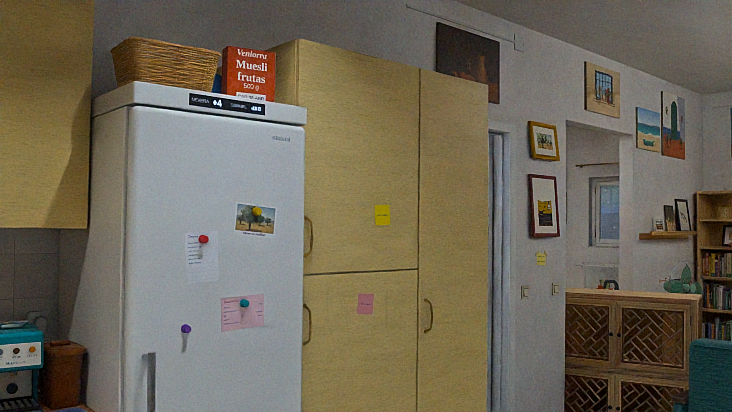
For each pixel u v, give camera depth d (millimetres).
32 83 1860
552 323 4240
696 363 3210
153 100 1781
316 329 2224
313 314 2217
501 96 3911
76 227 1938
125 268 1746
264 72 2180
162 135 1793
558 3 3643
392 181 2478
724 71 5119
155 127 1779
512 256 3935
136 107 1752
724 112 5872
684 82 5546
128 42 1858
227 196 1926
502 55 3927
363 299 2368
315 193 2232
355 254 2348
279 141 2053
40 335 1813
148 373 1697
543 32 4200
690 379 3236
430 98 2630
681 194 5657
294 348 2077
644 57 4759
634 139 5068
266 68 2184
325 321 2251
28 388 1868
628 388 4506
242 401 1945
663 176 5414
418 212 2579
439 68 3514
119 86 1991
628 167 5075
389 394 2448
